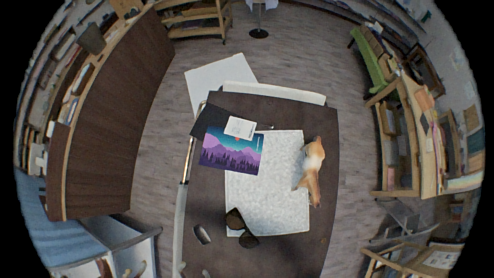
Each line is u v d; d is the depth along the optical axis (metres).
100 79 0.681
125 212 1.215
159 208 1.244
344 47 1.754
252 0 1.084
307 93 0.574
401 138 1.217
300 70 1.592
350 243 1.137
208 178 0.484
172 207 1.250
